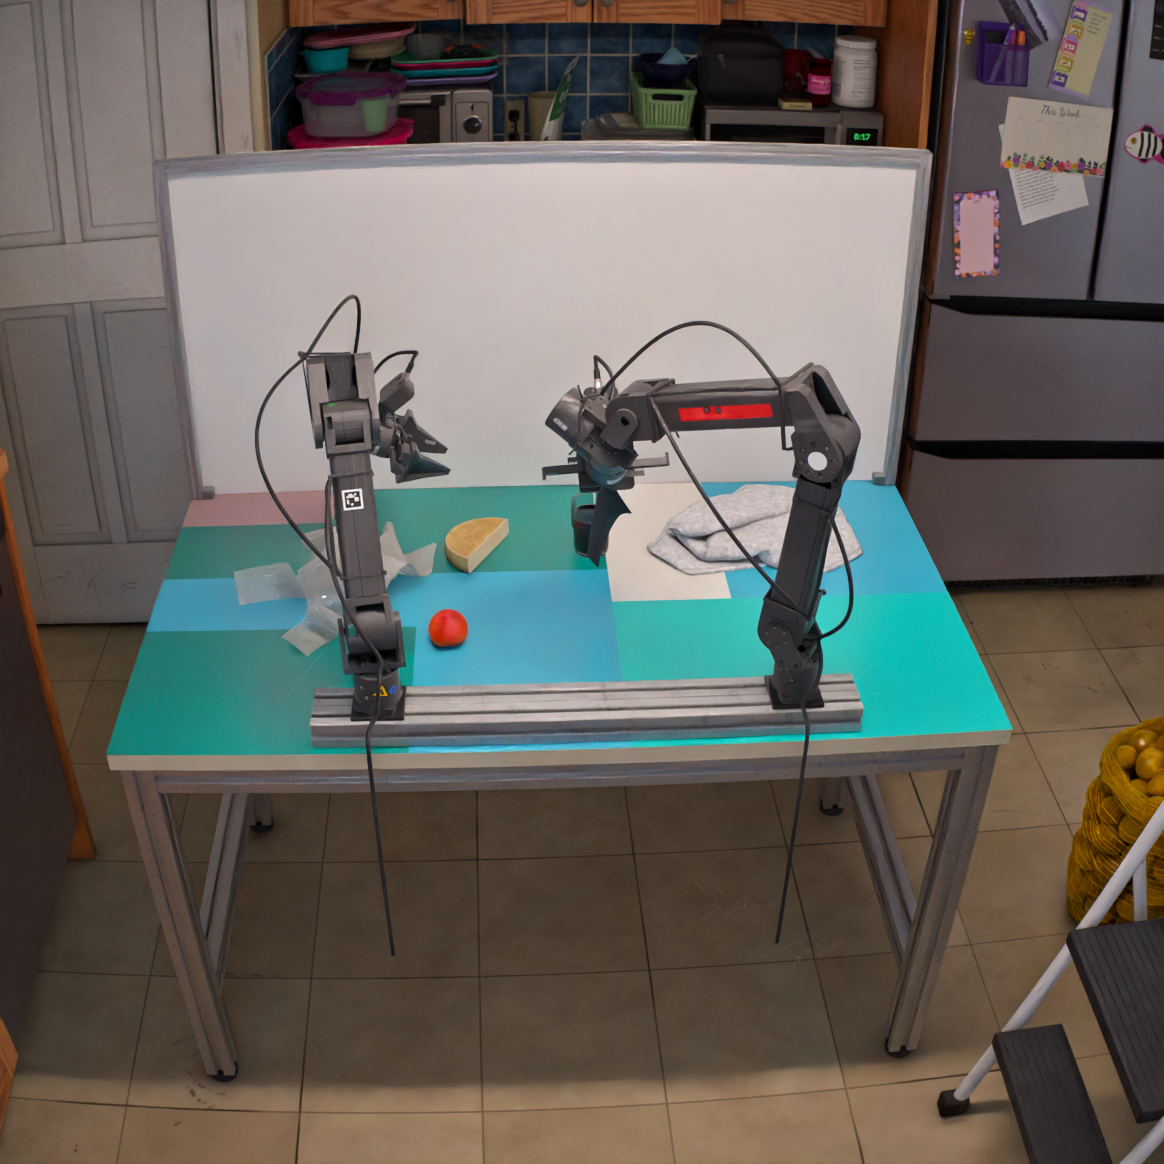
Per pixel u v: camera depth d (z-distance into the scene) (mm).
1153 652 3267
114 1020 2277
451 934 2501
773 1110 2161
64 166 2685
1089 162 2806
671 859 2679
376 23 3195
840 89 3106
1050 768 2901
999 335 3026
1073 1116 1860
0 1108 1936
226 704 1871
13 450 3033
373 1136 2105
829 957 2456
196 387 2254
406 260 2163
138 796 1826
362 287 2182
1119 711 3068
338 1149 2078
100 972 2372
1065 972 2400
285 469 2349
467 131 3060
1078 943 1869
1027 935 2486
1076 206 2863
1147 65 2686
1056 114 2744
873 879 2371
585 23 3234
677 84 3105
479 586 2130
